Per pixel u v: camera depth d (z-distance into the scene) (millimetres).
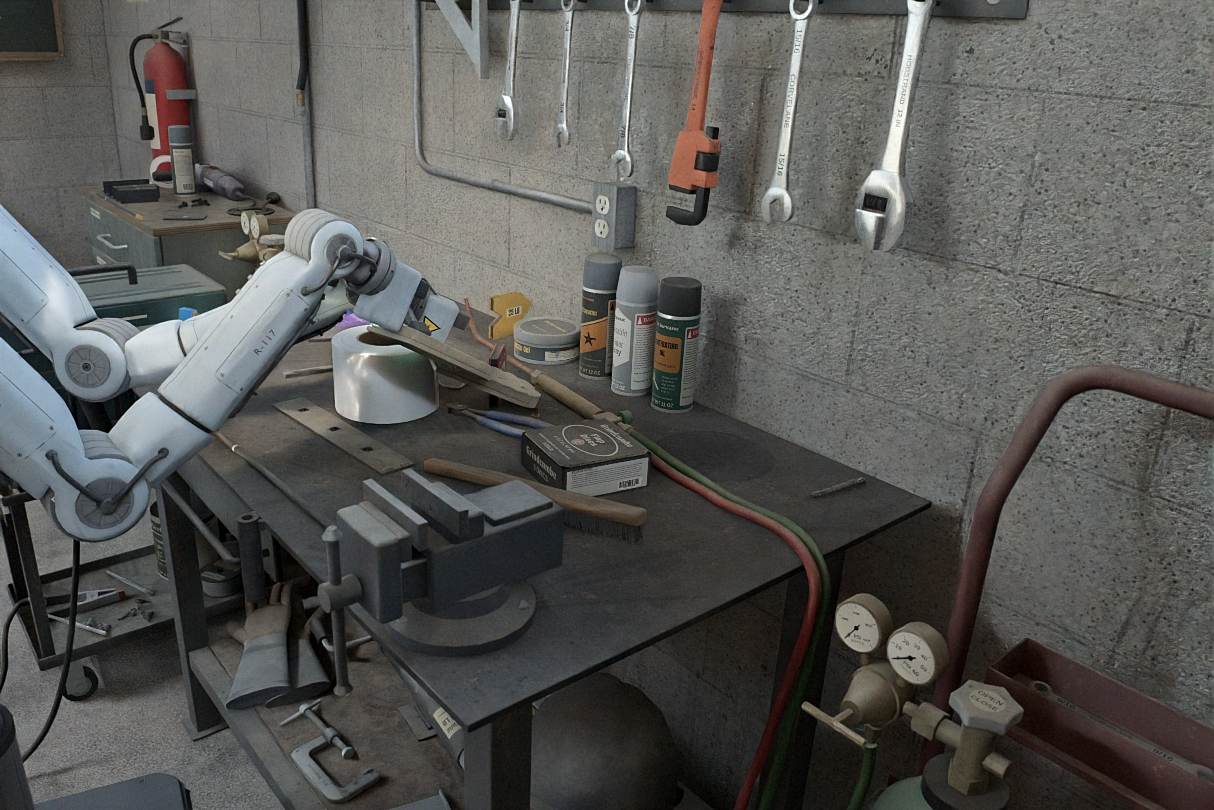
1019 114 1035
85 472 933
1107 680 974
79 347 1182
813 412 1348
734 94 1341
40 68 3662
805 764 1350
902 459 1247
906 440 1237
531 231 1783
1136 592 1039
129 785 1480
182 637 1854
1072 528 1084
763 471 1257
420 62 1955
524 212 1787
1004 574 1164
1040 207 1038
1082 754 919
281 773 1571
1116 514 1041
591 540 1062
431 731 1676
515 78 1726
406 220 2142
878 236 1141
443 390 1487
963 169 1100
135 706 2008
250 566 1077
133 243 2451
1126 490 1028
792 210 1239
